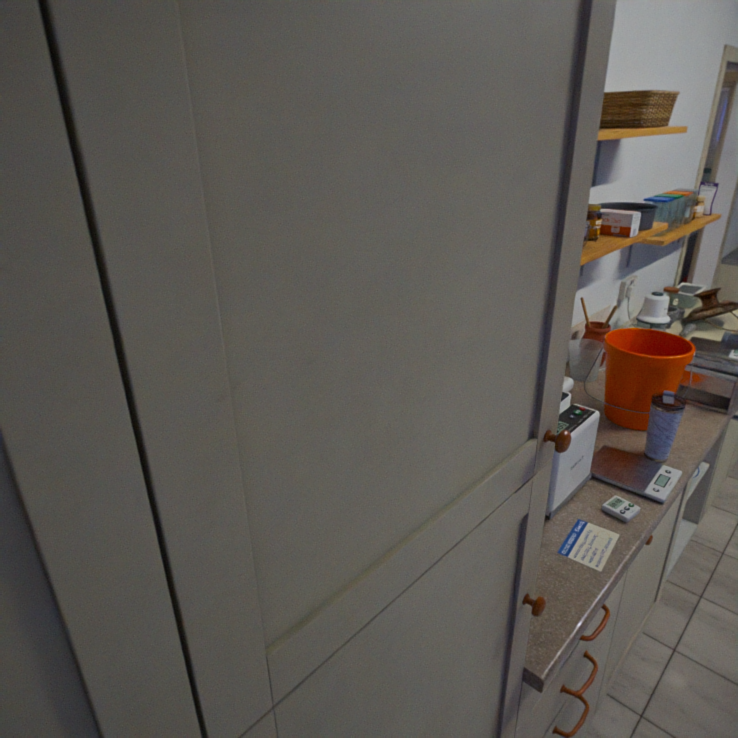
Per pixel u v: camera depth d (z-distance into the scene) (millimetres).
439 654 744
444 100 448
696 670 1988
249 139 330
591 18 567
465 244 525
